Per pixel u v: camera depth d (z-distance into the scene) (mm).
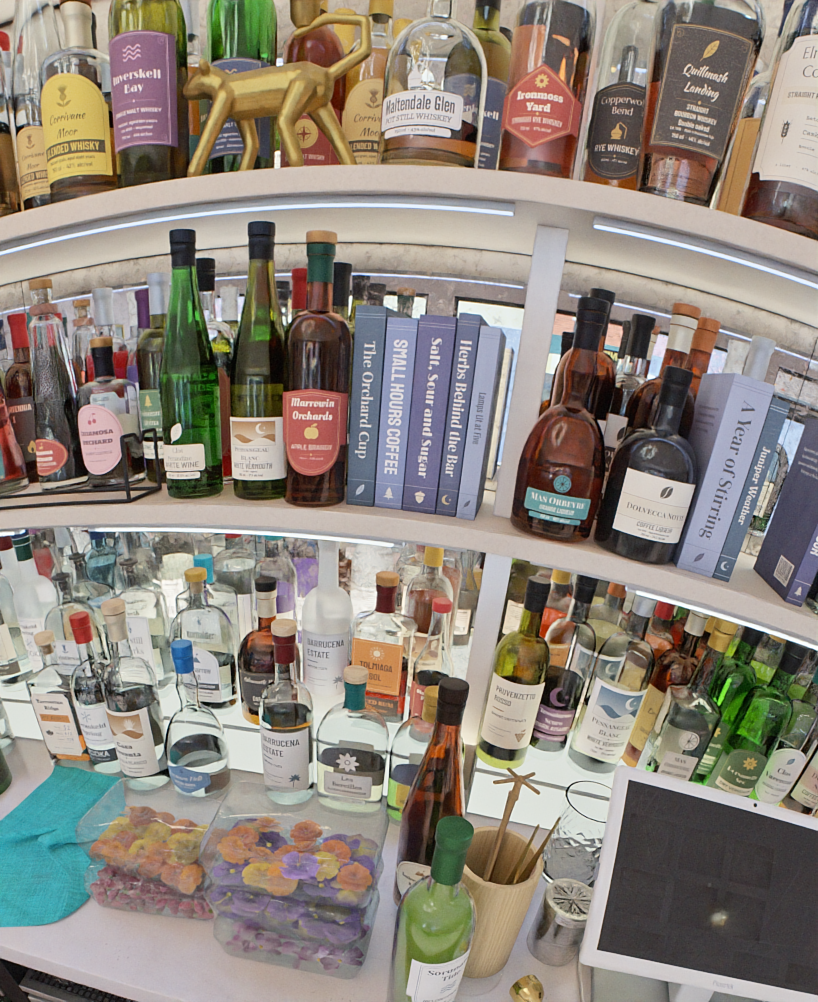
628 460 512
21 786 925
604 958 631
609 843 631
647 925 626
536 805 903
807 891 607
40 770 957
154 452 646
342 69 275
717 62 213
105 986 712
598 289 471
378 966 740
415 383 514
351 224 456
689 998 687
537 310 461
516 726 820
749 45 199
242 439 576
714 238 317
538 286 441
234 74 278
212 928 759
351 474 605
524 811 917
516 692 778
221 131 340
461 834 484
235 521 632
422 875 730
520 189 325
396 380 516
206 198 358
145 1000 711
